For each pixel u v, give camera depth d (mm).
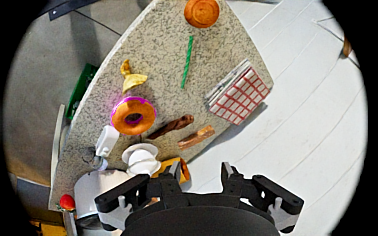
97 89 297
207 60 350
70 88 1072
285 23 542
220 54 350
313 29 443
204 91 418
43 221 2781
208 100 433
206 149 653
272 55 564
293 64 496
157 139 488
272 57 563
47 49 757
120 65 283
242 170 533
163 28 262
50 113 1115
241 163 543
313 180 361
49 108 1079
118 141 430
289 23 529
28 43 624
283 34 543
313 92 427
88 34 856
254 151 525
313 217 315
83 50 921
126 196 103
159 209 87
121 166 521
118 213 87
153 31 260
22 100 868
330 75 385
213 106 407
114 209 91
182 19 260
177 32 277
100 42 942
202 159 651
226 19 285
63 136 1200
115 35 955
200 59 342
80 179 449
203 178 622
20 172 1336
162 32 267
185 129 504
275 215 79
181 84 370
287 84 501
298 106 459
